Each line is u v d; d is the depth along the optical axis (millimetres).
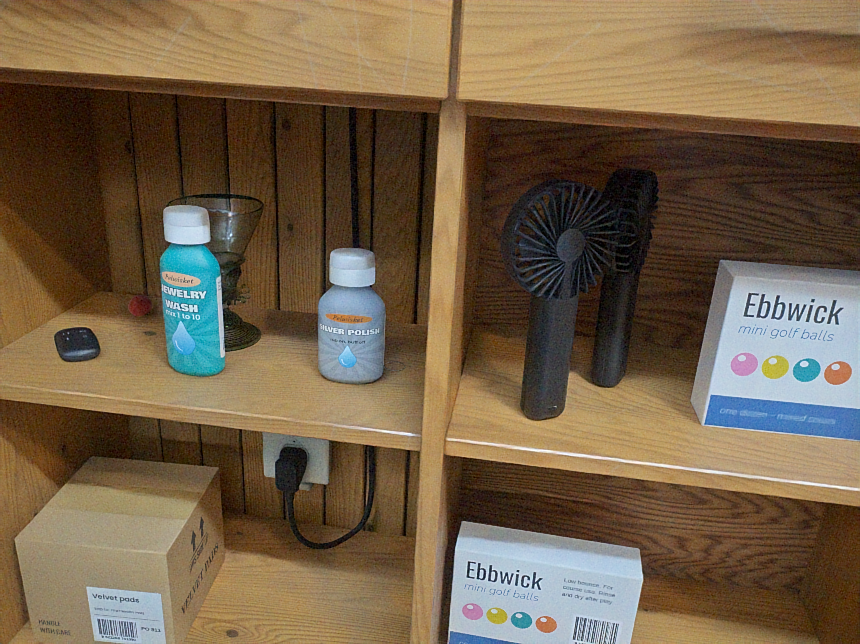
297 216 820
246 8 470
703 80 446
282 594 846
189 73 490
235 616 811
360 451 920
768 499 850
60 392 634
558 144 740
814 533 858
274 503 969
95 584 729
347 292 644
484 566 730
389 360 725
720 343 607
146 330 761
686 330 791
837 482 566
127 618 742
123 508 767
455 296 554
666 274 772
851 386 608
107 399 629
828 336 594
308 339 762
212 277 636
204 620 804
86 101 794
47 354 697
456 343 610
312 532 950
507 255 571
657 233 758
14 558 755
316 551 917
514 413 640
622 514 886
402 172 784
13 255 706
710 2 431
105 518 751
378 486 935
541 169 752
